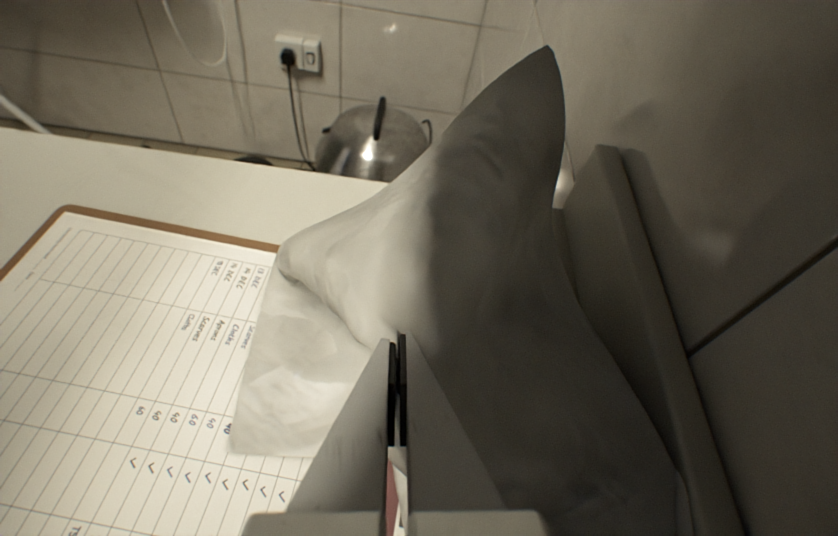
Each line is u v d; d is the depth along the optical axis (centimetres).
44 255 29.9
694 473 19.3
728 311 21.0
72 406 24.3
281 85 148.7
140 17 135.1
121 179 35.5
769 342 18.5
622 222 28.7
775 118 19.8
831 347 15.9
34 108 164.7
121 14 134.9
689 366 22.6
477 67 122.5
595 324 29.8
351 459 9.8
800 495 16.3
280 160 172.6
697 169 24.7
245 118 160.0
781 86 19.7
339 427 10.9
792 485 16.6
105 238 31.3
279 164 171.1
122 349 26.5
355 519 7.8
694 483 19.0
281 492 22.8
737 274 20.8
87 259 30.1
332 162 118.2
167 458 23.2
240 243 32.5
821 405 16.0
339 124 119.8
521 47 72.6
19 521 20.9
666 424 21.2
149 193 34.9
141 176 35.9
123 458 23.0
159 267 30.3
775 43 20.4
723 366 20.8
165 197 34.8
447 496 8.8
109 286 29.0
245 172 37.5
